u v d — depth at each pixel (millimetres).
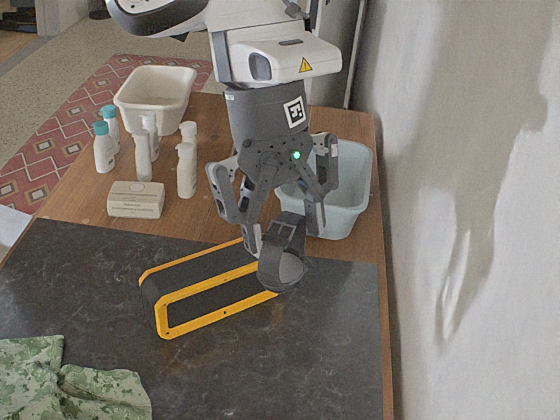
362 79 1861
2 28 3734
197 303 661
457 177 564
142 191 862
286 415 595
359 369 660
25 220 1059
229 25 427
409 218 791
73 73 3098
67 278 728
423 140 758
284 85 454
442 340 534
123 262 769
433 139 697
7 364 584
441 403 498
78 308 686
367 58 1762
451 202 577
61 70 3127
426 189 705
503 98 443
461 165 554
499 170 438
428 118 740
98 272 746
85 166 963
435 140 685
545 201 340
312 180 520
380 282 796
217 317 695
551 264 319
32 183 2135
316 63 407
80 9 3967
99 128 896
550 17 349
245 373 638
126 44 3561
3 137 2424
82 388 571
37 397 546
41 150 2351
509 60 433
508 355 363
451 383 480
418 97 828
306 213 558
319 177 555
